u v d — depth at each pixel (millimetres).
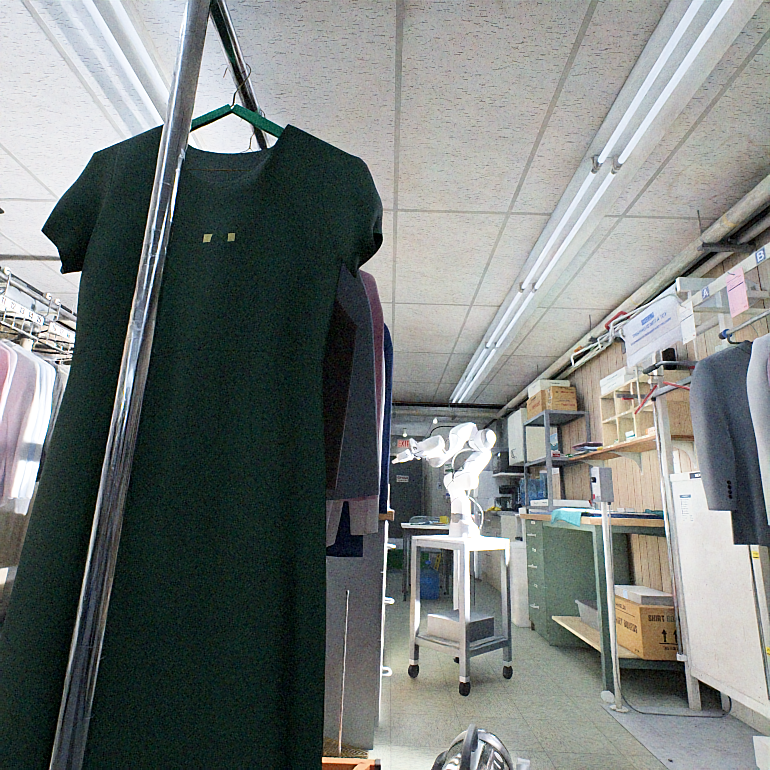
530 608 3832
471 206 2546
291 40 1670
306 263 744
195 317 698
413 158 2212
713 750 1944
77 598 616
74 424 659
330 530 1229
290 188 767
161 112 1941
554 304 3709
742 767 1819
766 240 2363
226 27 751
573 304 3695
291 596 630
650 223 2643
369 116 1982
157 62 1720
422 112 1954
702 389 1846
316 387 699
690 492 2442
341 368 893
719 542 2216
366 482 953
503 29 1606
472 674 2759
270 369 680
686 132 2006
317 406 692
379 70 1772
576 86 1810
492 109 1926
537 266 2941
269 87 1863
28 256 3251
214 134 2107
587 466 4423
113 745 588
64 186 2502
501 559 2865
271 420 660
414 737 1976
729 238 2461
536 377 5725
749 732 2121
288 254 736
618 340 3789
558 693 2515
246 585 600
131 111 2000
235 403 670
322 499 657
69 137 2159
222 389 676
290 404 688
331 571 2024
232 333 694
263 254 728
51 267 3400
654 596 2617
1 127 2115
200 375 678
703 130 1994
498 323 4010
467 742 1256
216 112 812
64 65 1799
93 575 470
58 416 675
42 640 587
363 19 1589
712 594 2253
